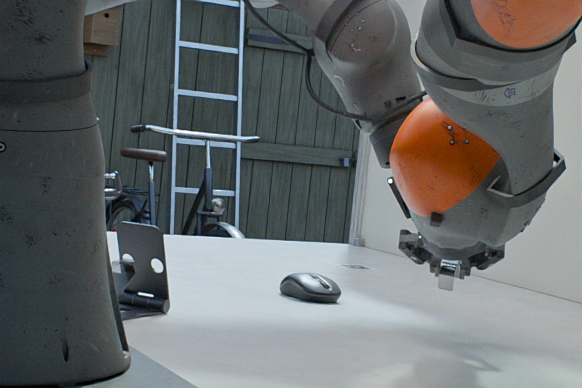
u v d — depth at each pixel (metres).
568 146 2.090
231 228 4.579
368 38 1.484
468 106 1.079
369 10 1.485
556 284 2.096
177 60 5.923
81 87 0.905
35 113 0.883
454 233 1.239
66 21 0.881
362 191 2.689
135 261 1.493
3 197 0.883
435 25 1.044
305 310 1.634
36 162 0.891
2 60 0.864
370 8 1.486
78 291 0.914
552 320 1.786
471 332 1.589
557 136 2.118
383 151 1.529
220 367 1.194
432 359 1.359
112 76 5.920
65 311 0.901
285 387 1.132
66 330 0.898
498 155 1.195
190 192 5.930
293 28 6.350
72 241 0.915
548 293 2.114
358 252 2.535
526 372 1.338
